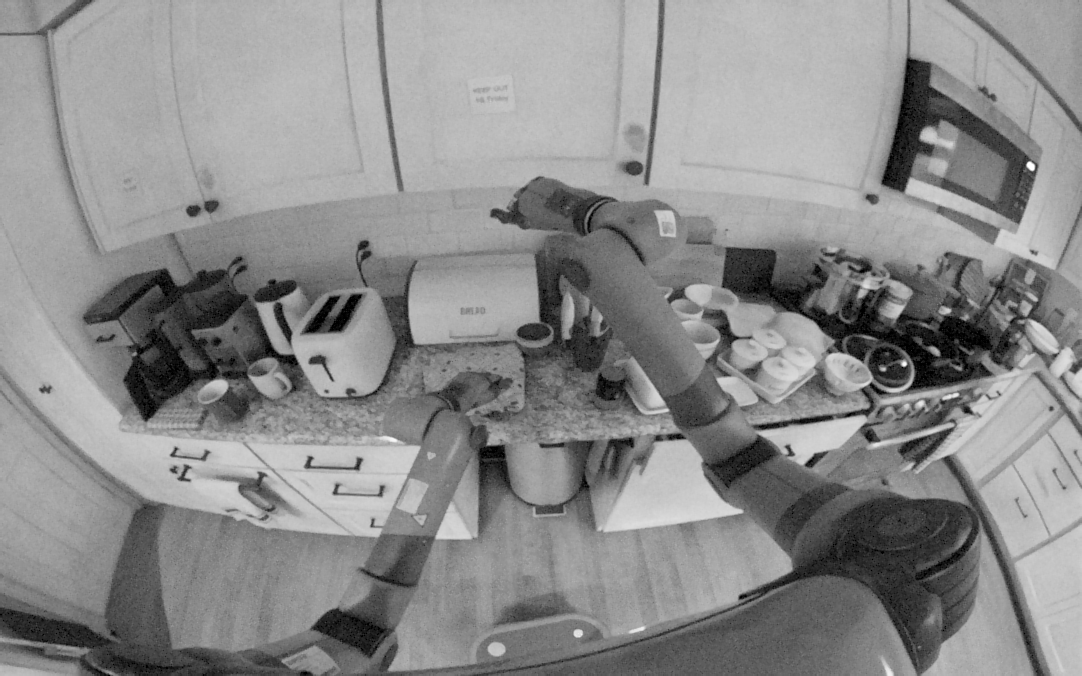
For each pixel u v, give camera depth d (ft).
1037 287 3.417
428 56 1.594
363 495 2.918
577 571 4.142
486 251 3.652
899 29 1.124
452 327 3.135
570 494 4.809
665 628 0.439
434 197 3.188
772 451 1.273
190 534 4.005
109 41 0.762
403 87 1.703
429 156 2.041
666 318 1.202
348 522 3.747
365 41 1.451
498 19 1.460
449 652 3.237
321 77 1.583
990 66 0.991
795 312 3.618
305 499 3.280
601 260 1.129
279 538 4.251
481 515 4.802
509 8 1.410
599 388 2.502
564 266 1.205
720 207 3.384
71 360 1.823
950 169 1.793
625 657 0.318
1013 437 3.269
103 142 1.388
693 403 1.287
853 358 2.680
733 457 1.333
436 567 4.153
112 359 2.315
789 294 3.886
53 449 2.636
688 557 4.213
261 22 1.193
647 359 1.266
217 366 2.774
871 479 4.031
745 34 1.478
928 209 3.242
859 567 0.432
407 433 1.567
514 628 2.960
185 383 2.707
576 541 4.488
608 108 1.899
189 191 1.913
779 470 1.058
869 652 0.228
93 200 1.684
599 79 1.763
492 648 2.753
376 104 1.757
